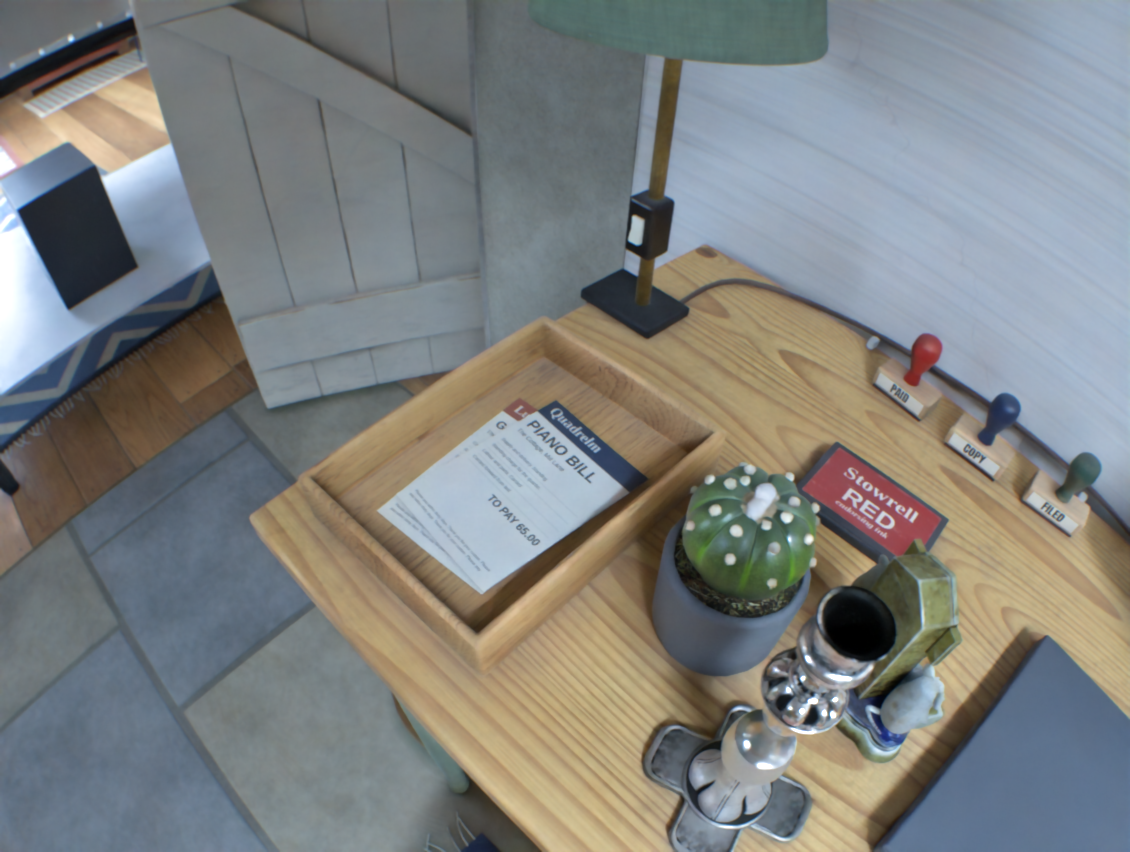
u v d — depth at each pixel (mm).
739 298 654
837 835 415
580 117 707
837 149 536
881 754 431
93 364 1596
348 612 466
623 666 460
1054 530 545
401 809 1131
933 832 394
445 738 430
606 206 785
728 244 703
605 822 412
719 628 396
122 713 1163
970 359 586
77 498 1388
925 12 389
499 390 562
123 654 1219
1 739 1110
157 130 2377
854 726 437
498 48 702
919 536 509
